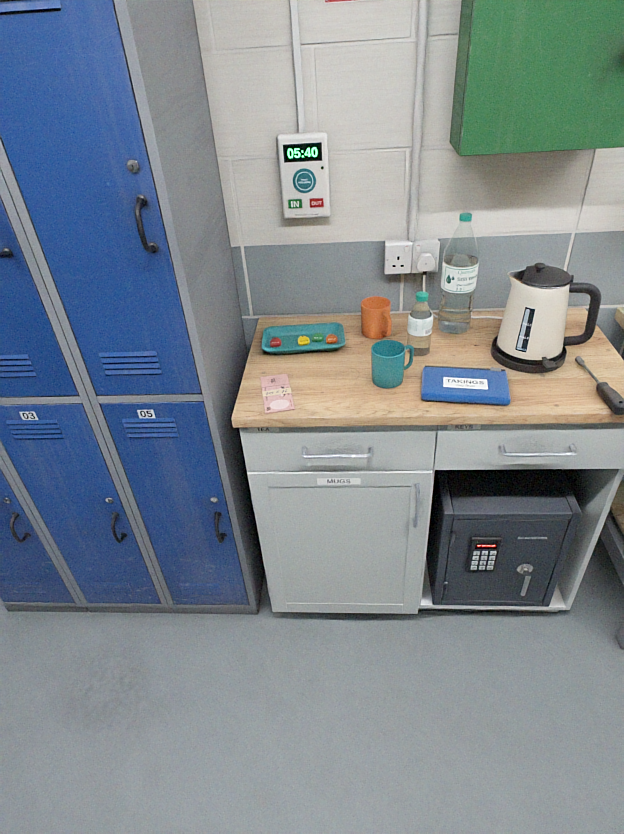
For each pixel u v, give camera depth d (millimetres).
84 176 995
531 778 1431
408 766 1470
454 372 1318
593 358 1369
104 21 851
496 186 1394
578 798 1390
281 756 1507
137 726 1593
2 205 1036
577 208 1416
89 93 912
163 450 1401
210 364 1287
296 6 1181
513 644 1722
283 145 1331
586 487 1529
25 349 1233
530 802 1390
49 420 1358
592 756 1463
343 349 1476
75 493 1518
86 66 889
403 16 1190
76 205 1028
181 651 1769
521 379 1316
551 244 1477
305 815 1396
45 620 1890
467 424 1236
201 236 1227
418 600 1679
